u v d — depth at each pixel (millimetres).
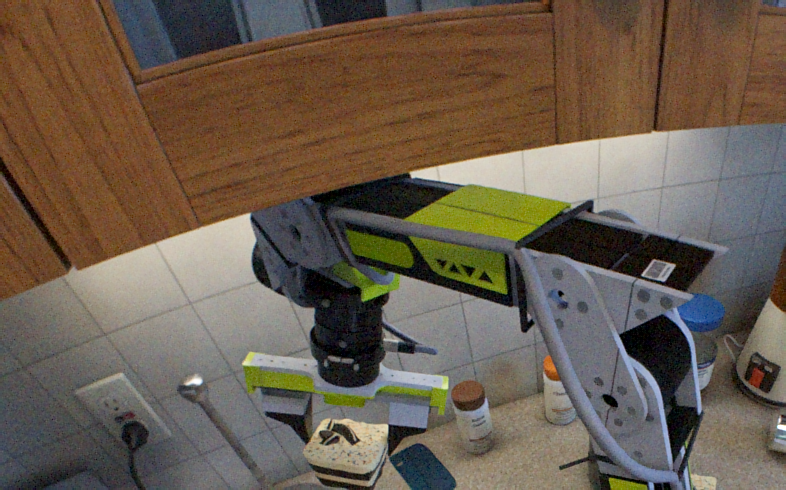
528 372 818
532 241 240
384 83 210
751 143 658
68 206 181
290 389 423
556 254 219
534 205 261
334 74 197
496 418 828
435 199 279
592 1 216
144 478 625
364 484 475
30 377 457
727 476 744
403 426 467
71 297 429
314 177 228
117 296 453
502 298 252
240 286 514
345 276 342
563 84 244
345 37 188
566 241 239
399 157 239
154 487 643
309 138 213
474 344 728
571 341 249
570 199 618
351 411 716
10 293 190
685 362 276
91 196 183
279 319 565
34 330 429
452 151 249
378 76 206
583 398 196
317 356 388
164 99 173
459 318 683
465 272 249
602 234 244
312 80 195
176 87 172
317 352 385
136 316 478
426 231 226
